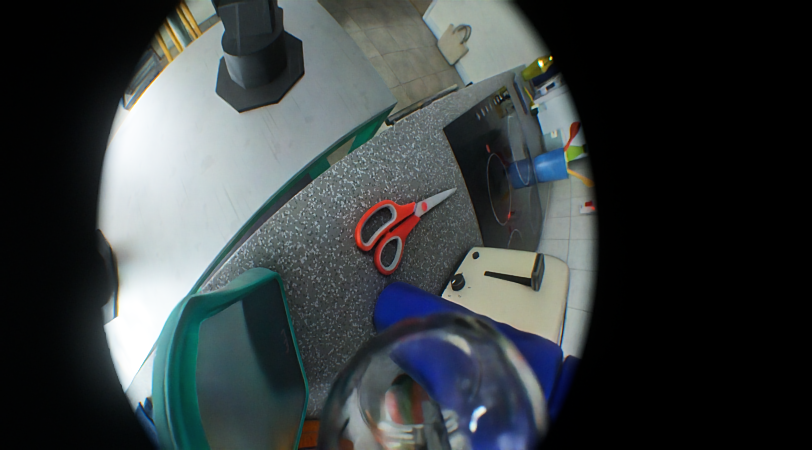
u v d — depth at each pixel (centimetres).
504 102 34.5
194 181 23.2
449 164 26.3
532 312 10.3
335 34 29.6
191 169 22.9
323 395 21.0
